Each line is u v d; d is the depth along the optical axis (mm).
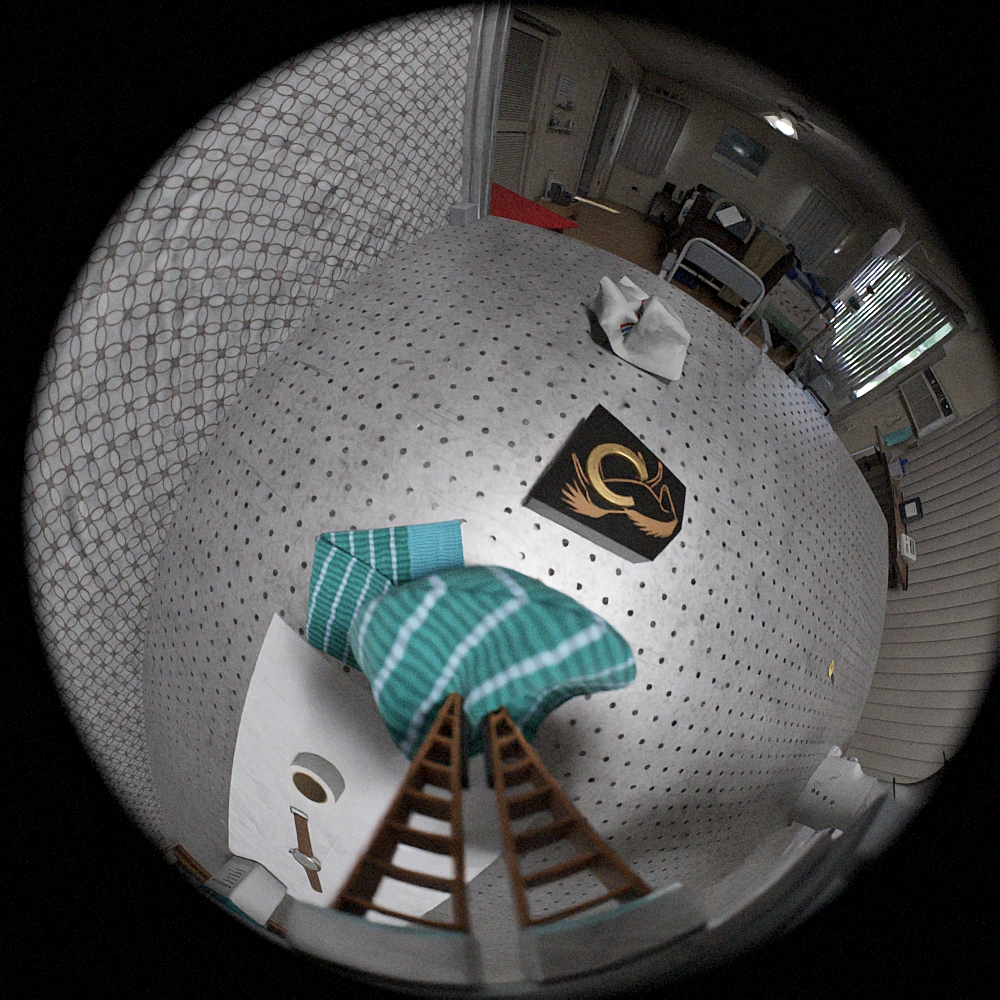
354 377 229
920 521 420
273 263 148
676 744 176
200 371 141
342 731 150
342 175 124
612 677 76
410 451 216
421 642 74
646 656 197
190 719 101
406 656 72
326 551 173
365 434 216
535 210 661
